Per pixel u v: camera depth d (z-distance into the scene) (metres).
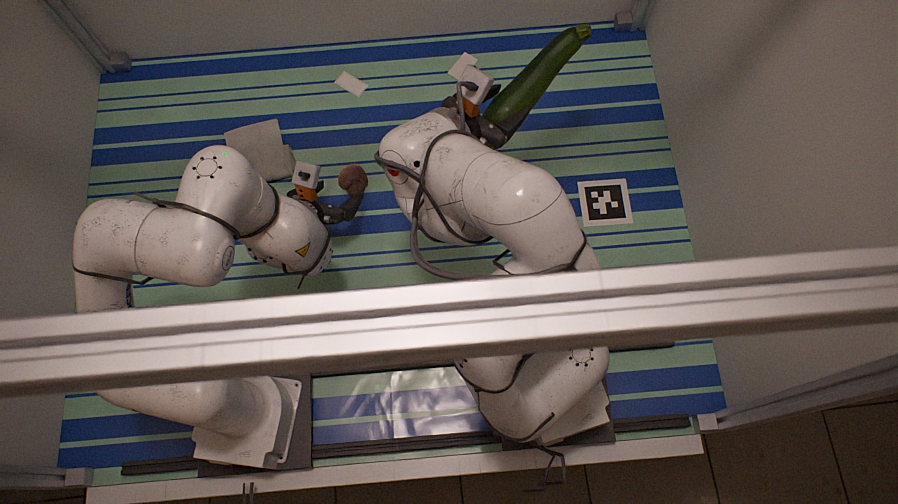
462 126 0.768
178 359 0.282
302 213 0.856
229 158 0.736
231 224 0.740
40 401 1.031
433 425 1.070
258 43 1.303
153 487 1.049
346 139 1.248
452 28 1.308
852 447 1.762
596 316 0.285
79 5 1.168
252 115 1.269
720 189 1.026
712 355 1.100
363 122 1.260
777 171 0.849
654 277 0.290
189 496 1.044
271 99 1.280
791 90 0.800
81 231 0.712
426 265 0.664
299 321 0.292
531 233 0.598
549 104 1.265
